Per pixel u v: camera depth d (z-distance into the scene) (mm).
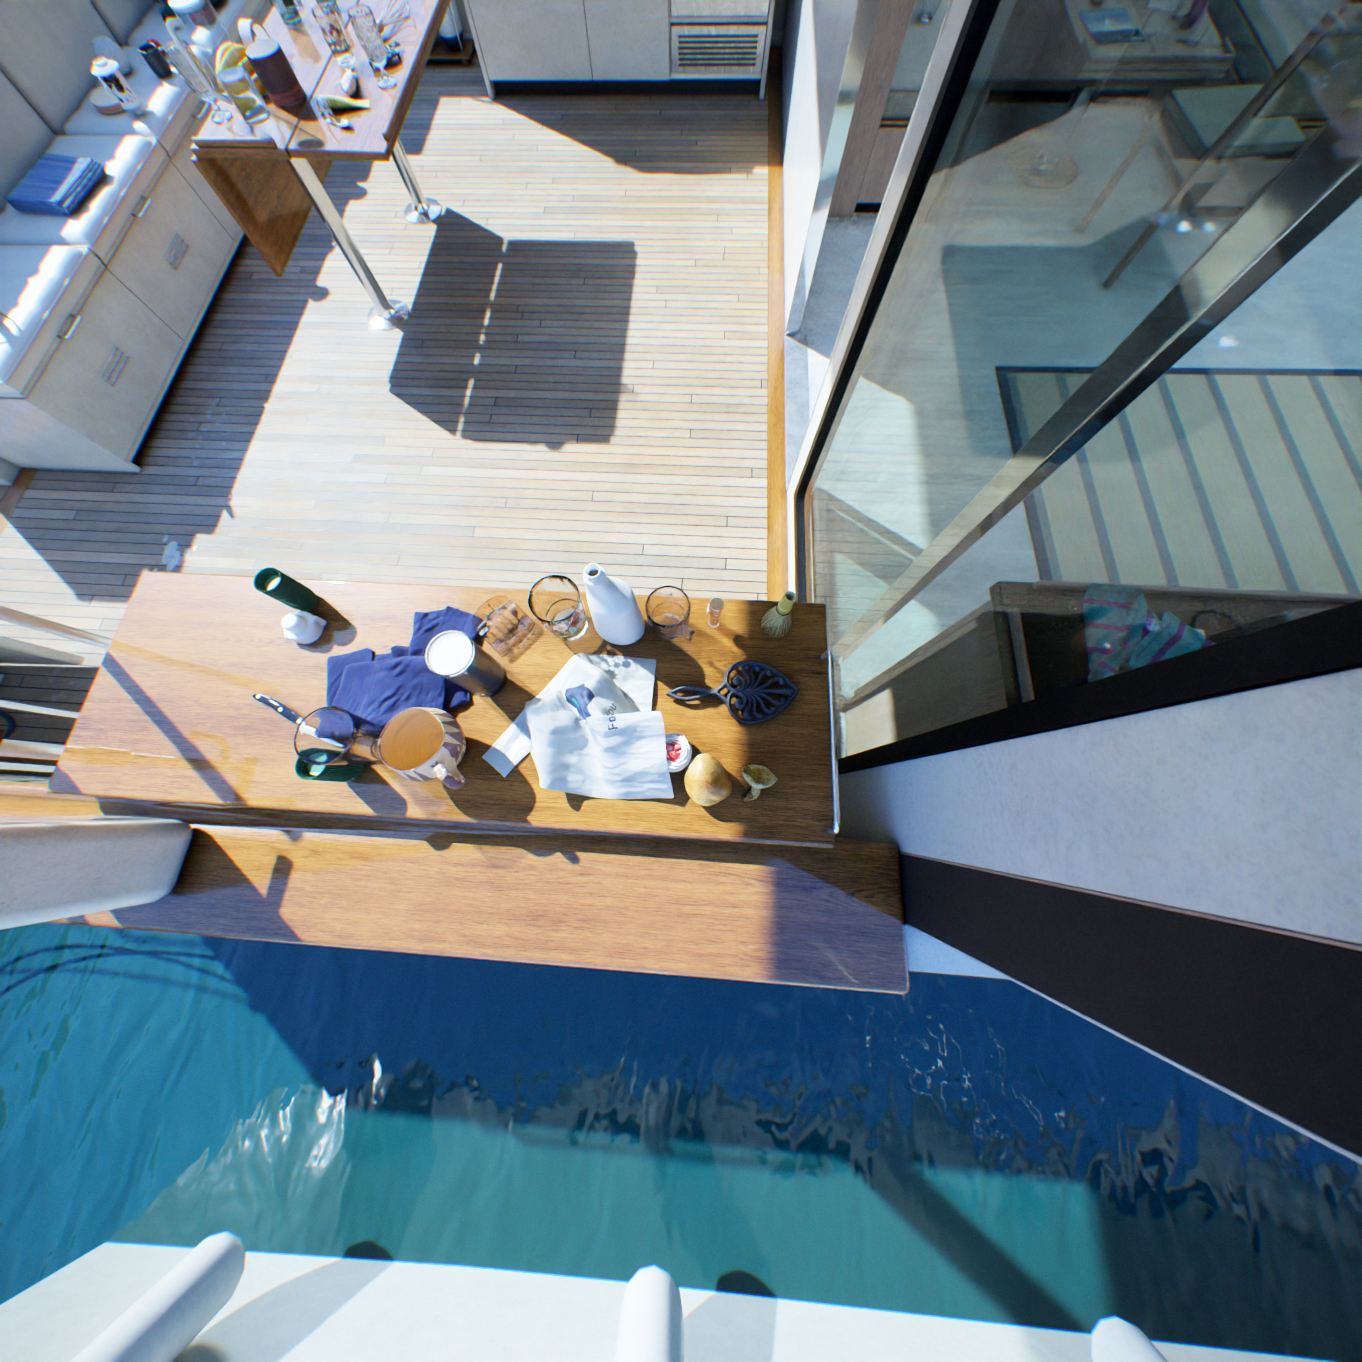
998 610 833
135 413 2009
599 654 817
